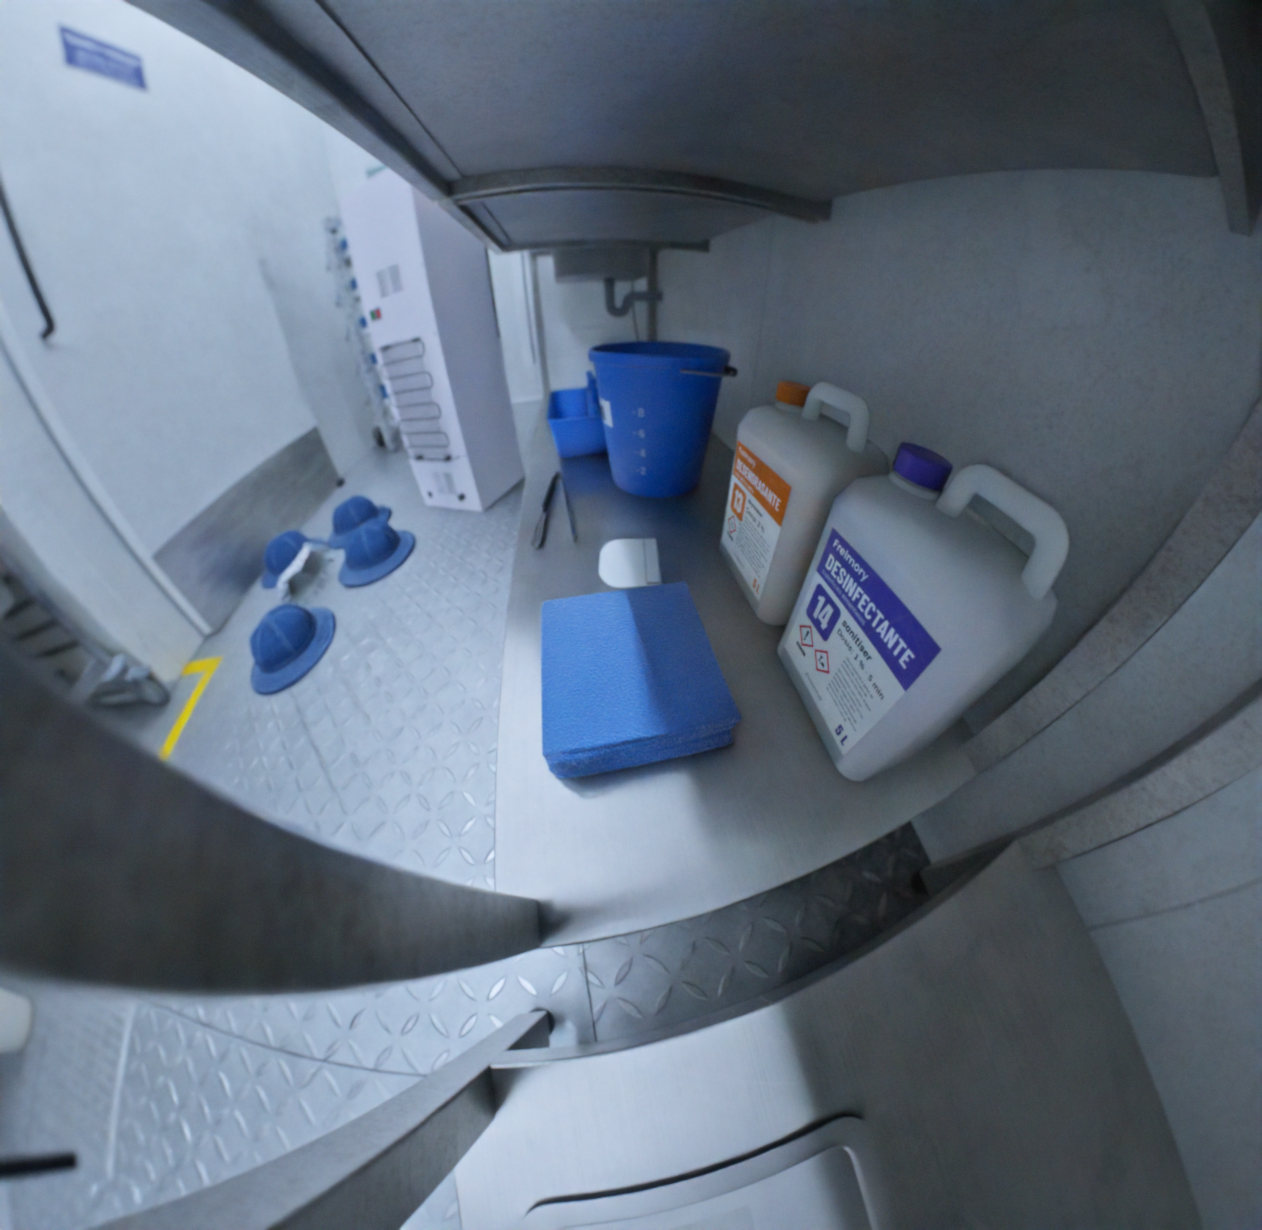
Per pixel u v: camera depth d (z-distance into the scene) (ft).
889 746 0.788
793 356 2.071
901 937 0.647
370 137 0.373
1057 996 0.391
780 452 1.103
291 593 2.634
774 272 1.983
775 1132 0.376
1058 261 0.490
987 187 0.577
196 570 2.055
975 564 0.545
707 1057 0.515
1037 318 0.635
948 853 1.255
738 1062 0.501
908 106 0.318
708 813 0.953
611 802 0.979
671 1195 0.287
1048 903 0.579
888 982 0.575
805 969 1.055
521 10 0.200
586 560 1.807
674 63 0.351
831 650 0.978
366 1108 0.562
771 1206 0.252
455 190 0.818
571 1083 0.472
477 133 0.538
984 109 0.229
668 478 2.181
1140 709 0.505
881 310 1.281
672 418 1.871
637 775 1.040
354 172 3.343
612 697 1.020
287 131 1.917
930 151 0.433
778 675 1.299
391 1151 0.172
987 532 0.637
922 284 1.018
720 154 0.742
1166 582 0.353
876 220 1.090
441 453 3.231
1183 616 0.384
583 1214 0.252
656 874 0.835
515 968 1.078
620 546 1.880
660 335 4.967
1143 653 0.504
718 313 2.968
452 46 0.239
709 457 2.834
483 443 3.348
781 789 0.992
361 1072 0.657
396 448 5.471
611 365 1.726
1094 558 0.647
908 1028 0.482
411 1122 0.238
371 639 2.335
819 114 0.445
